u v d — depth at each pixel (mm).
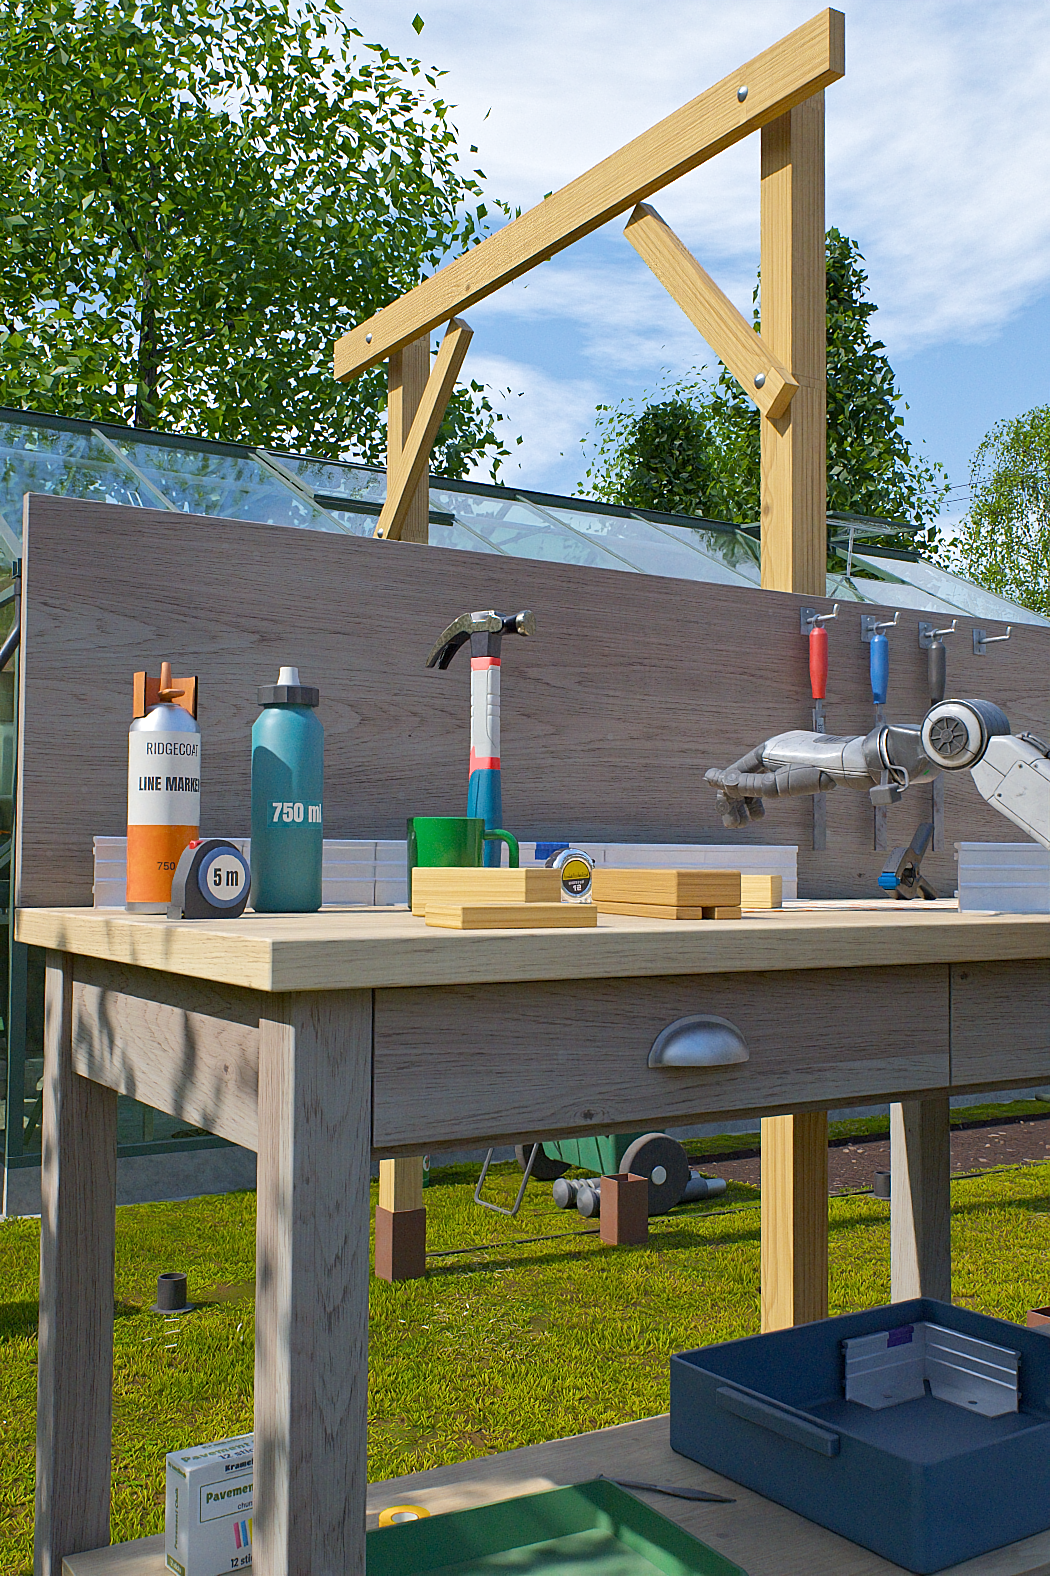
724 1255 3461
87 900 1619
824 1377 1958
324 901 1695
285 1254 1043
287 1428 1034
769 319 2297
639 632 2023
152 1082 1330
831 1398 1961
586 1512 1587
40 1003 4786
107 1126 1568
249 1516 1508
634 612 2020
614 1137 3920
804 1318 2202
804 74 2151
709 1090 1237
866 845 2232
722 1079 1245
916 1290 2194
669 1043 1205
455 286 3010
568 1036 1166
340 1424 1054
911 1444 1813
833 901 2047
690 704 2065
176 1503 1489
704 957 1201
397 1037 1087
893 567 13864
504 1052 1135
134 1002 1380
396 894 1744
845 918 1428
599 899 1528
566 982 1166
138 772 1416
